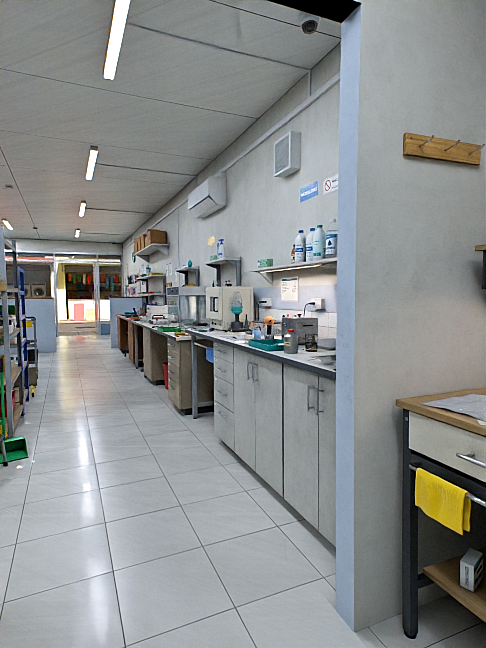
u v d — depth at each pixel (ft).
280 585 5.535
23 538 6.689
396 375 4.838
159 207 24.012
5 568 5.989
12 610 5.214
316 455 6.307
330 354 7.229
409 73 4.621
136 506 7.581
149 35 8.227
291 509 7.419
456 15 4.828
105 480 8.652
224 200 14.519
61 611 5.167
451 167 4.966
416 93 4.680
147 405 14.380
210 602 5.252
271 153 11.346
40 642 4.739
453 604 5.240
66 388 17.170
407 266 4.799
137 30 8.079
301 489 6.760
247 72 9.560
